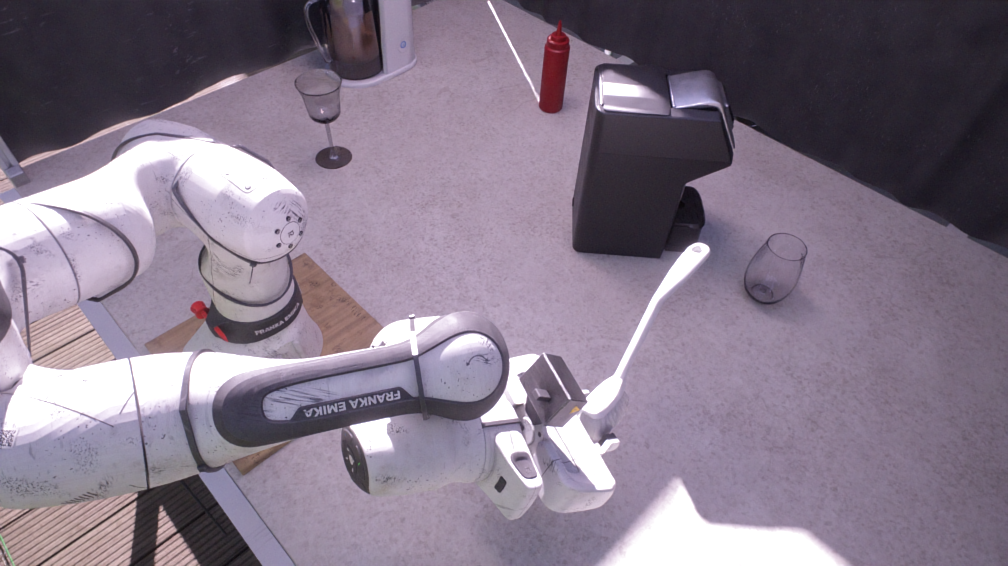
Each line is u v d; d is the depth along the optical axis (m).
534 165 1.355
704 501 0.893
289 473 0.901
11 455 0.462
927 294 1.154
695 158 1.014
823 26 1.248
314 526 0.855
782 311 1.118
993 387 1.031
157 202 0.723
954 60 1.125
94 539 1.525
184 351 0.937
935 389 1.025
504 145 1.396
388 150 1.373
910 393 1.018
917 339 1.088
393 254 1.177
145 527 1.546
